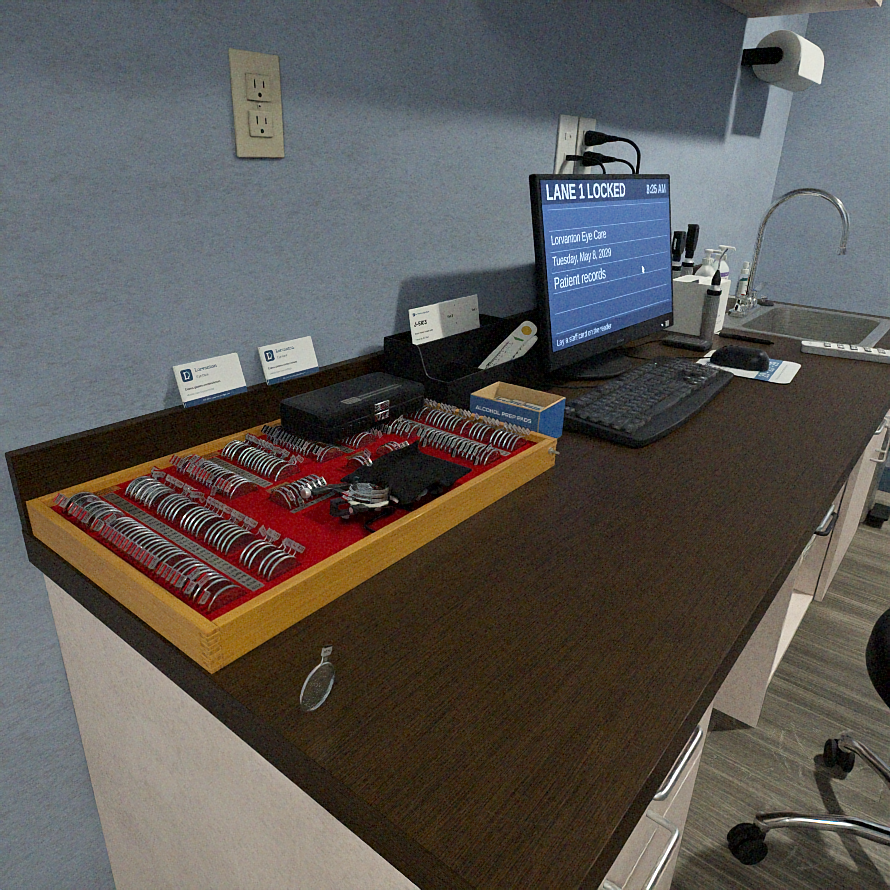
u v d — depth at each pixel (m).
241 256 0.856
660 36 1.560
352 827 0.458
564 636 0.595
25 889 0.853
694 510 0.818
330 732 0.489
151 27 0.702
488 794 0.445
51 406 0.724
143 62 0.705
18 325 0.678
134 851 0.850
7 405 0.690
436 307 1.100
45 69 0.639
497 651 0.574
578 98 1.362
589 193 1.172
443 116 1.073
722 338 1.627
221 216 0.820
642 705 0.522
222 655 0.542
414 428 0.957
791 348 1.558
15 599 0.748
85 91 0.670
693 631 0.606
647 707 0.520
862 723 1.527
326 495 0.759
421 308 1.073
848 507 1.667
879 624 1.064
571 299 1.160
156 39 0.708
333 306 0.998
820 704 1.577
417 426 0.948
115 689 0.719
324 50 0.871
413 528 0.702
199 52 0.747
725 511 0.818
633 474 0.906
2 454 0.698
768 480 0.902
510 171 1.249
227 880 0.670
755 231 2.536
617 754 0.478
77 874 0.909
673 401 1.124
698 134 1.880
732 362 1.381
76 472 0.743
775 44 1.931
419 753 0.474
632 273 1.318
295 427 0.878
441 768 0.463
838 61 2.342
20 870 0.841
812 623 1.855
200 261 0.814
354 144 0.949
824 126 2.419
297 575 0.598
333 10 0.866
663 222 1.400
